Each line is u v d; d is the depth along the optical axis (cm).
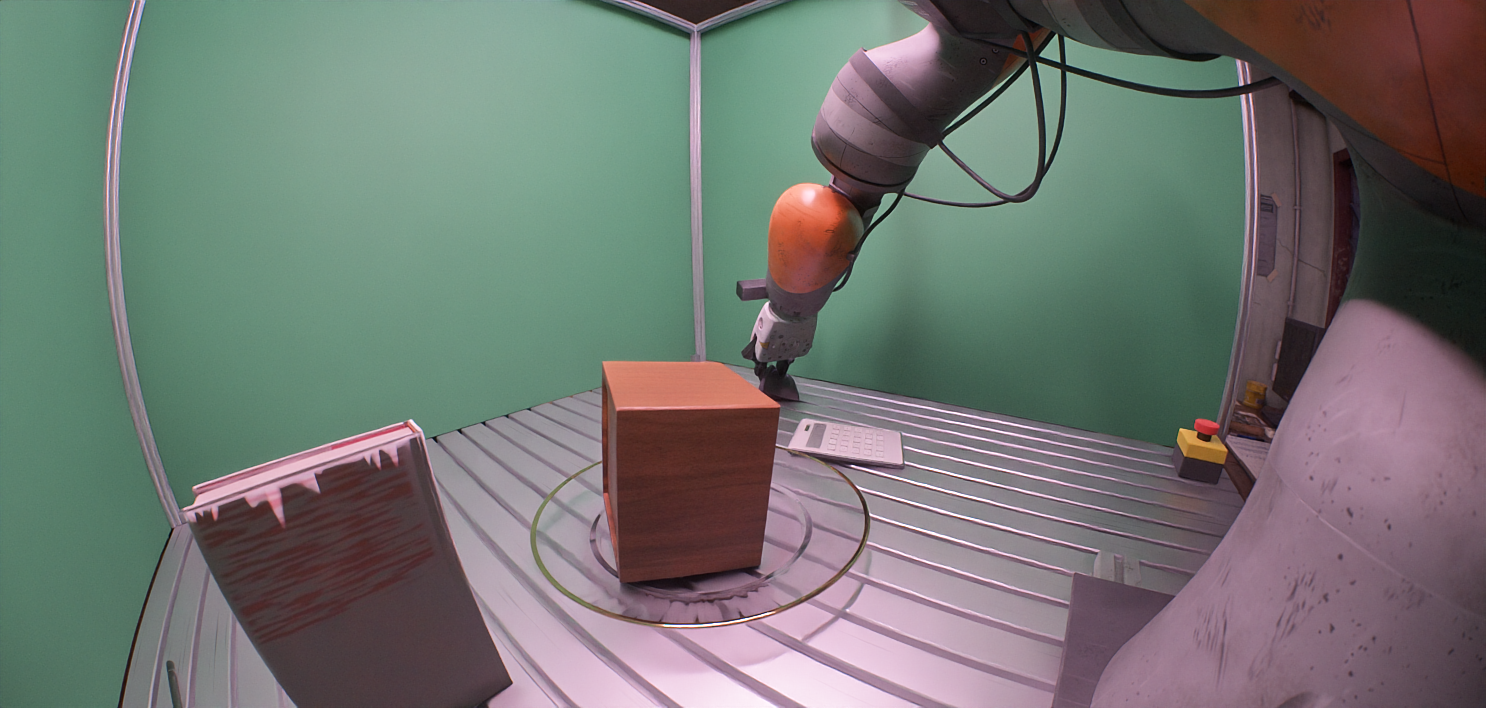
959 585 35.9
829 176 86.3
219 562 10.9
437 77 54.9
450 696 21.5
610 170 87.6
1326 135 72.0
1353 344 8.2
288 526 14.0
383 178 53.2
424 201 59.7
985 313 74.9
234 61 27.5
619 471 32.1
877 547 42.6
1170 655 13.6
